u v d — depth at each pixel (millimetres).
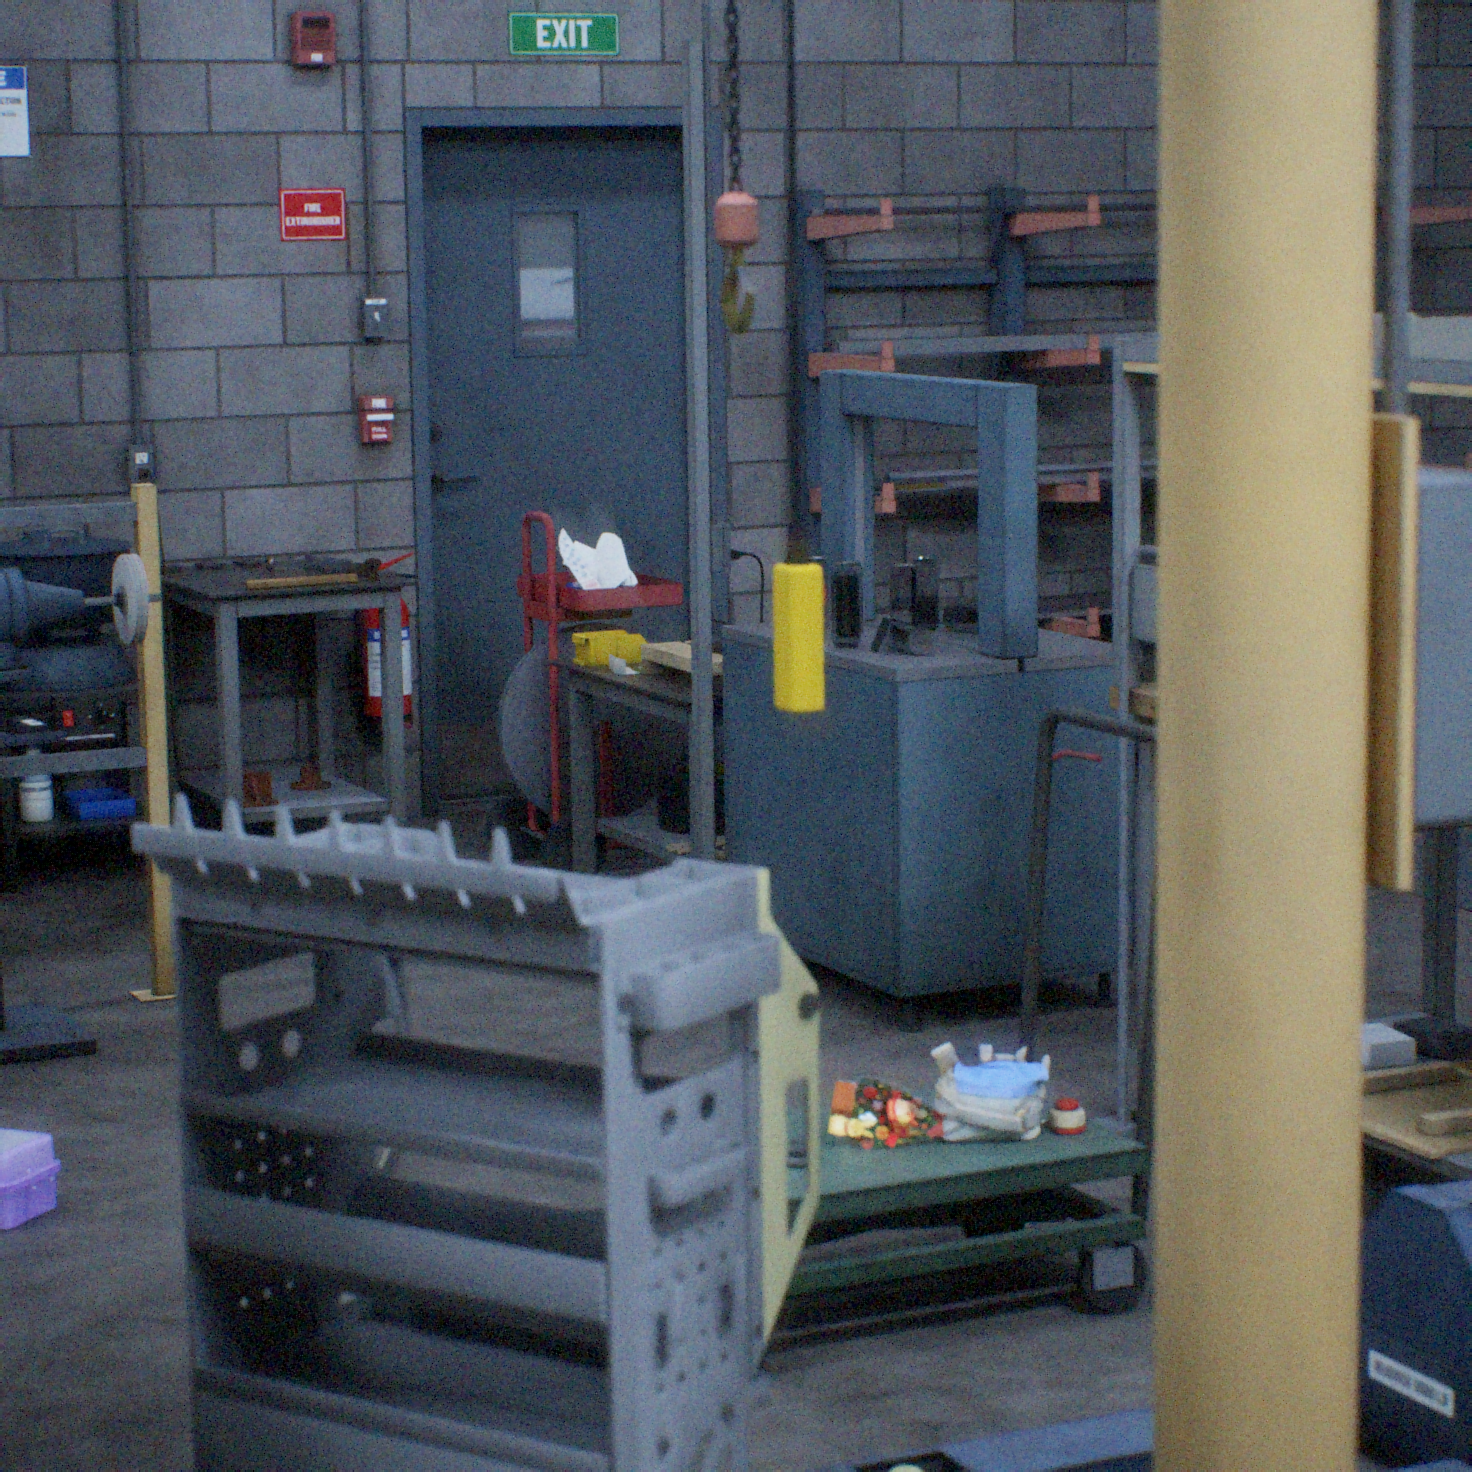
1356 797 3674
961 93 11029
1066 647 7912
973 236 11116
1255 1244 3698
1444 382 5687
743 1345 4297
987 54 11050
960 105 11037
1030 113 11143
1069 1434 5032
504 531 10744
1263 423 3565
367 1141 4214
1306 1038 3669
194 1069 4387
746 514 10908
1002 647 7711
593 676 9079
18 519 7925
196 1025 4384
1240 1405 3729
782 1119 4328
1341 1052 3696
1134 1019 7868
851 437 8351
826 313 10932
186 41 9960
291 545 10294
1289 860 3634
